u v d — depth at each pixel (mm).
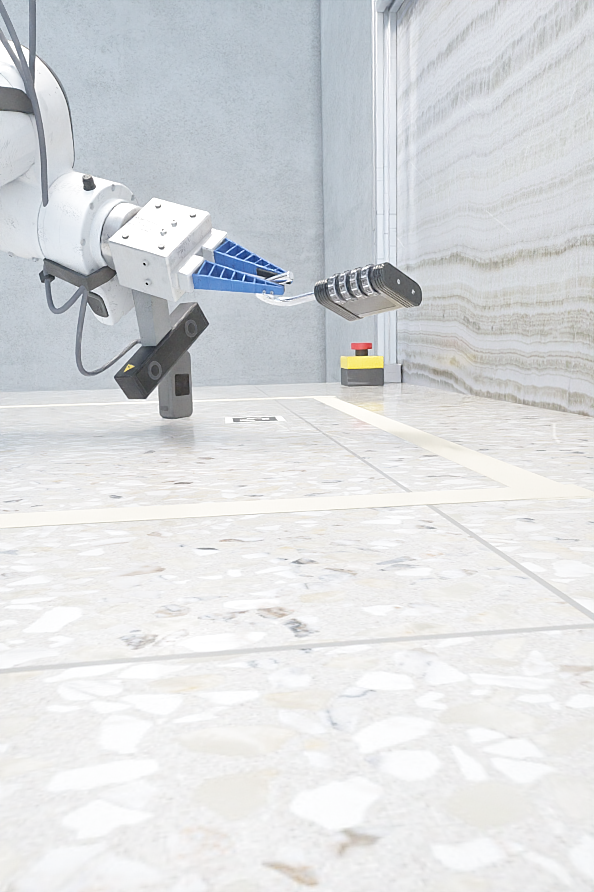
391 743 160
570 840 129
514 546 308
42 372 2797
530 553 297
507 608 238
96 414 943
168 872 124
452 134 1152
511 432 672
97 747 162
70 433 743
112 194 668
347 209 2412
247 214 2816
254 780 148
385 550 306
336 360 2705
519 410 868
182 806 141
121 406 1058
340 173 2500
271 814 138
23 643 219
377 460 534
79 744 163
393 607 241
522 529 334
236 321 2864
